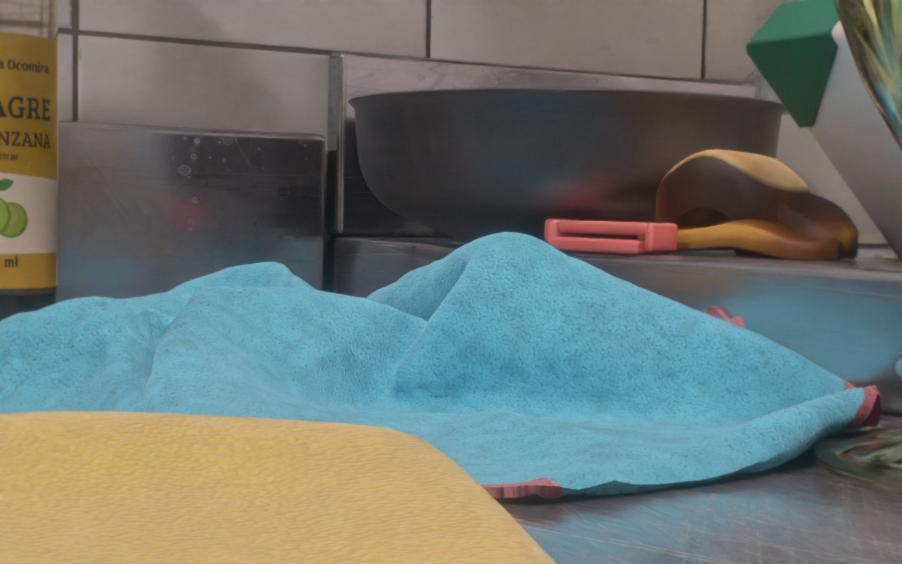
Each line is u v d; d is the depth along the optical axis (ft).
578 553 0.857
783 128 2.454
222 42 2.509
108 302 1.338
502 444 1.154
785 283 1.627
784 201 1.841
